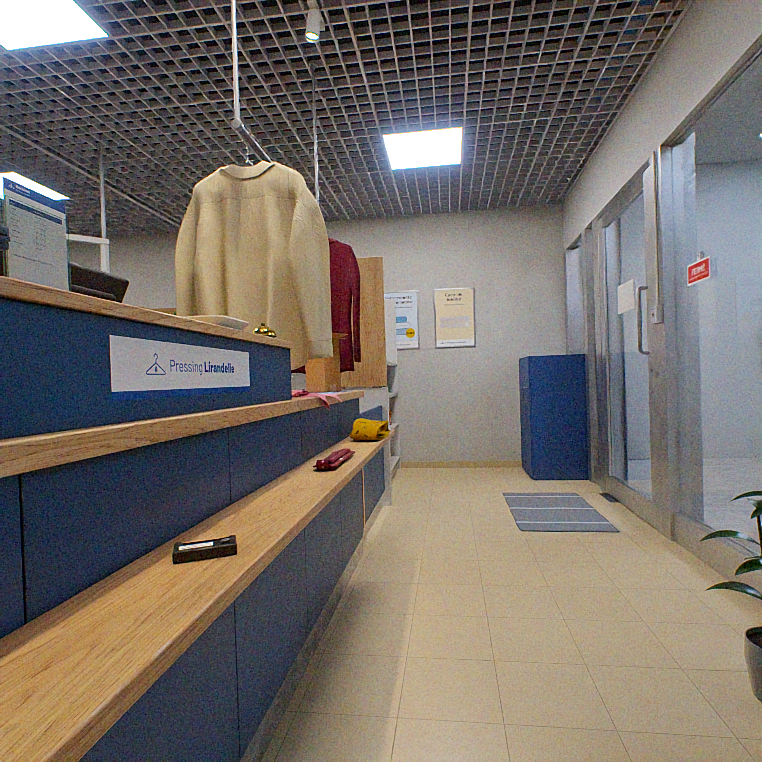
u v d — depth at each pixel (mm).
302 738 1300
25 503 567
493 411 5081
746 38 1905
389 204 4848
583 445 4325
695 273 2417
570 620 1875
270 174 1713
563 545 2699
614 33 3470
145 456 792
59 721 393
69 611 587
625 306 3338
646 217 2905
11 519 548
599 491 3901
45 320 603
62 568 617
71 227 5209
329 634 1830
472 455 5116
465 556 2581
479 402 5099
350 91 2964
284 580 1416
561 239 4967
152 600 610
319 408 1853
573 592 2115
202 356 984
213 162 3822
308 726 1344
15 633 538
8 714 403
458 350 5120
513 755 1218
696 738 1254
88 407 670
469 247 5090
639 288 2922
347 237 5259
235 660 1089
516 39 2542
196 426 897
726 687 1451
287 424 1485
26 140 3367
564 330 4976
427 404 5171
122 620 560
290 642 1451
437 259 5135
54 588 604
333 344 2409
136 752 747
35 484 581
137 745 750
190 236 1778
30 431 577
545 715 1357
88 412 670
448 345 5125
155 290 5561
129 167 3877
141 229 5417
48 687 438
